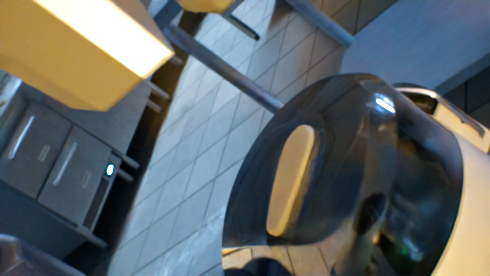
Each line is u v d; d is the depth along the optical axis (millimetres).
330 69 3285
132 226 4327
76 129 4567
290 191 201
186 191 3915
